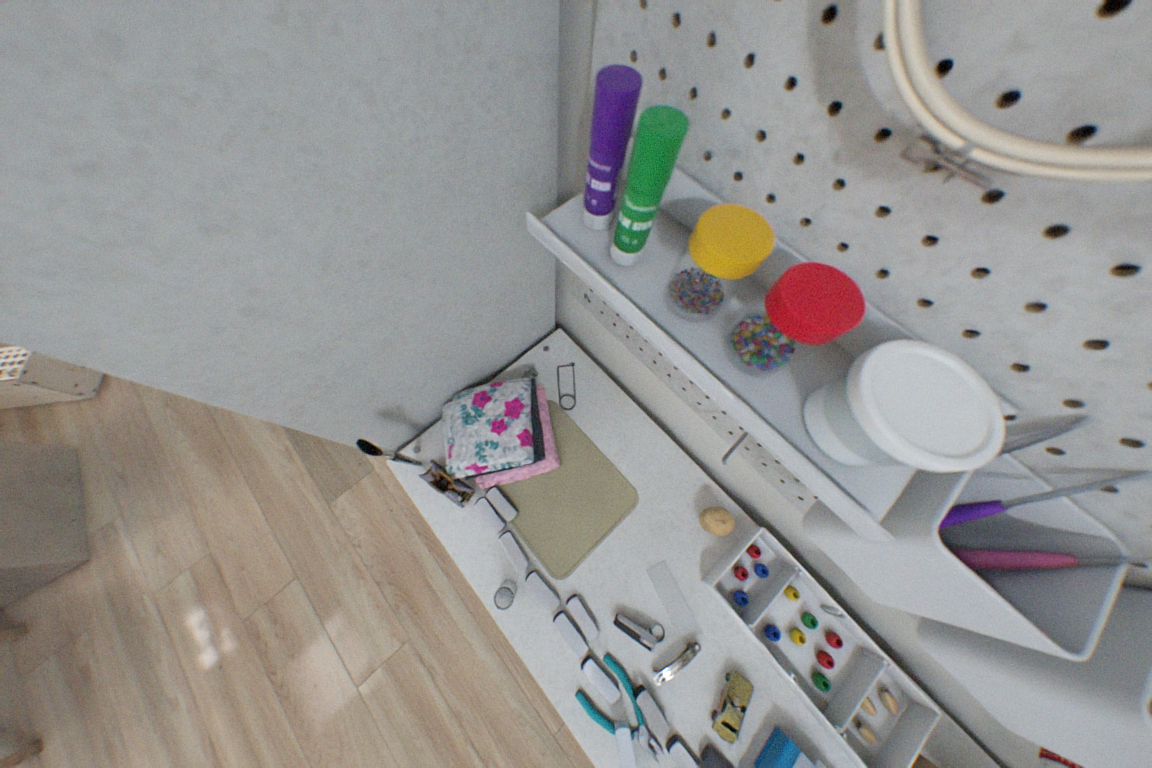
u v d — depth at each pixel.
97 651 1.063
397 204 0.266
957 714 0.468
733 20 0.170
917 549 0.190
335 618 1.105
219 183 0.187
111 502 1.222
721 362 0.225
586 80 0.287
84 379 1.340
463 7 0.204
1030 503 0.202
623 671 0.455
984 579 0.218
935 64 0.133
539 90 0.278
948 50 0.128
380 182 0.245
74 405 1.350
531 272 0.470
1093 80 0.110
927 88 0.120
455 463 0.511
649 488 0.549
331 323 0.304
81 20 0.128
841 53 0.149
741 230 0.185
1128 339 0.138
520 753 0.991
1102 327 0.141
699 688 0.456
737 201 0.226
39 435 1.305
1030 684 0.190
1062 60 0.112
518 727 1.013
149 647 1.069
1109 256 0.129
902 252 0.176
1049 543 0.205
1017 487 0.201
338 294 0.288
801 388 0.219
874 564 0.228
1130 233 0.123
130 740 0.988
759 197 0.214
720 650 0.471
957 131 0.121
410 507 1.232
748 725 0.442
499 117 0.271
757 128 0.191
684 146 0.230
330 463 1.284
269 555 1.168
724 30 0.175
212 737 0.993
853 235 0.188
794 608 0.488
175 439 1.308
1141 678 0.160
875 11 0.135
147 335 0.215
